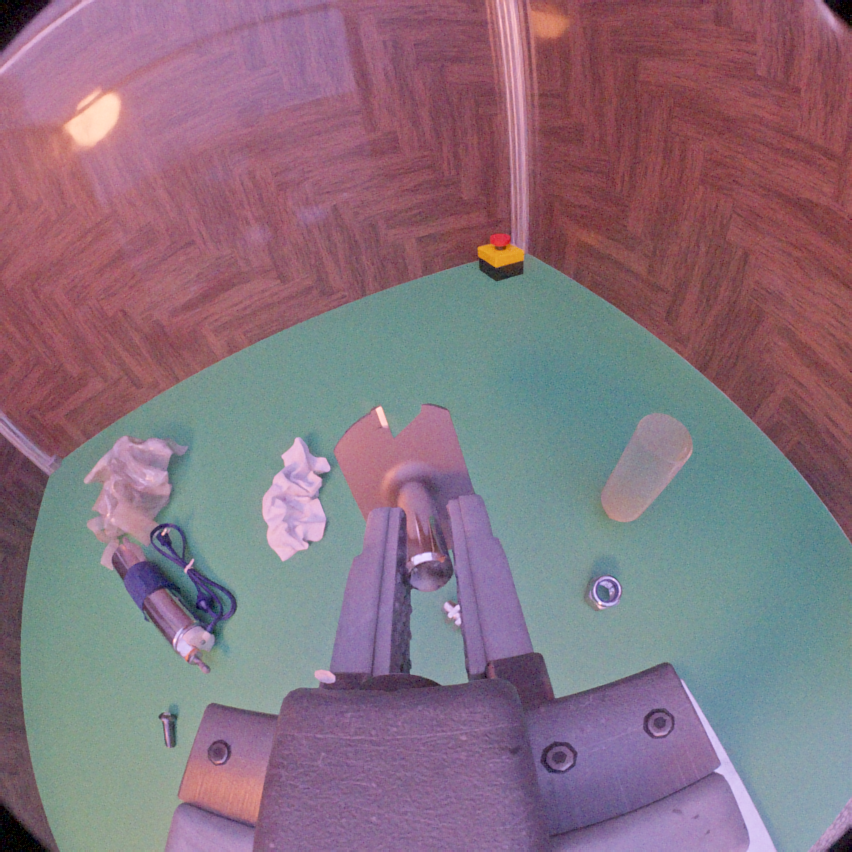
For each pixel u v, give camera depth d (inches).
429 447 4.77
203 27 6.72
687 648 8.42
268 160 15.31
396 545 3.31
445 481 4.95
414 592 11.56
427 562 2.99
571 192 19.07
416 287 25.42
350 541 13.13
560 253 23.63
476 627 2.29
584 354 18.27
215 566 12.81
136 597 9.74
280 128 14.12
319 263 22.02
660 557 10.81
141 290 16.56
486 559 2.89
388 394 18.14
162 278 16.94
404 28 11.47
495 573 2.72
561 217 21.37
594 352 18.29
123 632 10.47
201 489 15.68
